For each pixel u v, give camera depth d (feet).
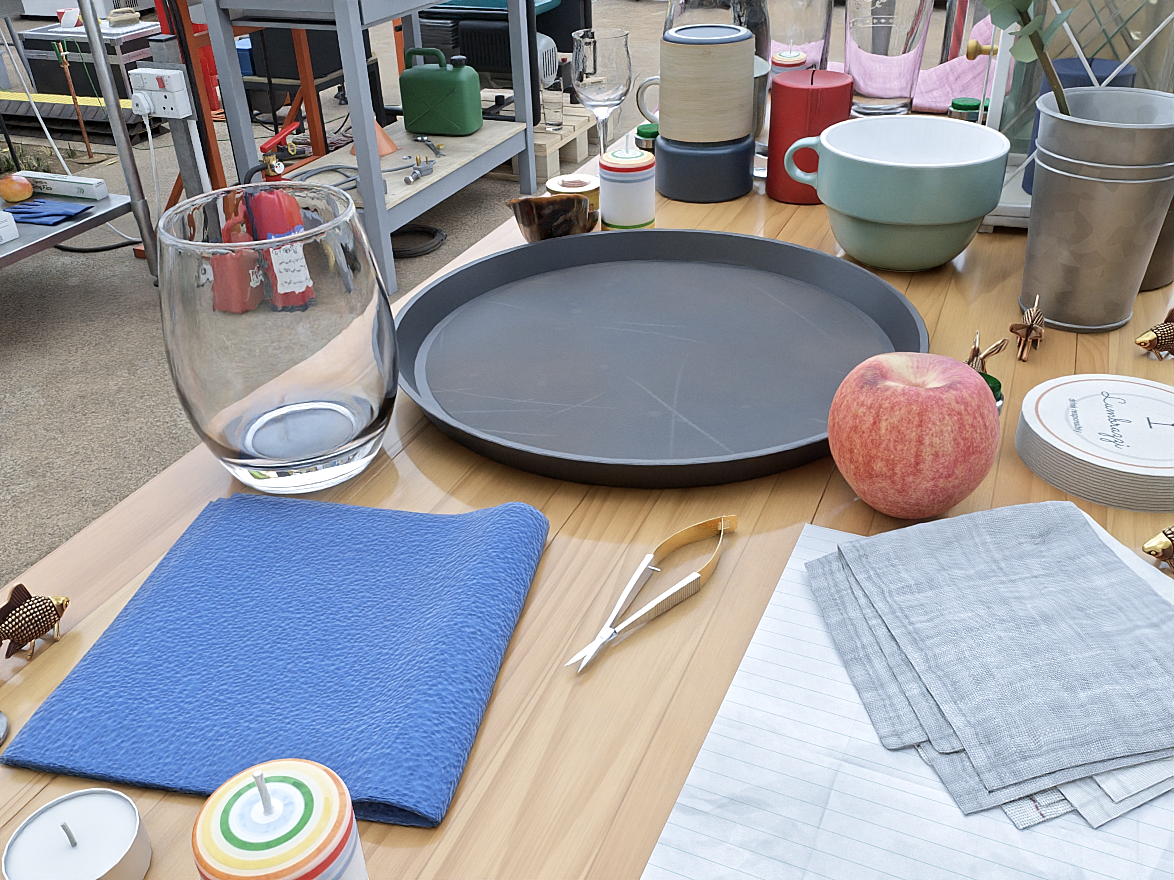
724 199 2.706
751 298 2.147
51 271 10.335
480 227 10.996
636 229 2.355
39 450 7.408
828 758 1.139
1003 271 2.267
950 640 1.232
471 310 2.143
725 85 2.566
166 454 7.303
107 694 1.227
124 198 9.584
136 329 9.099
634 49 18.480
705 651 1.293
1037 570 1.330
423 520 1.506
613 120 14.463
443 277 2.155
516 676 1.267
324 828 0.859
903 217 2.126
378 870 1.042
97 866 1.003
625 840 1.063
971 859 1.026
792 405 1.768
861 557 1.359
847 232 2.250
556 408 1.786
